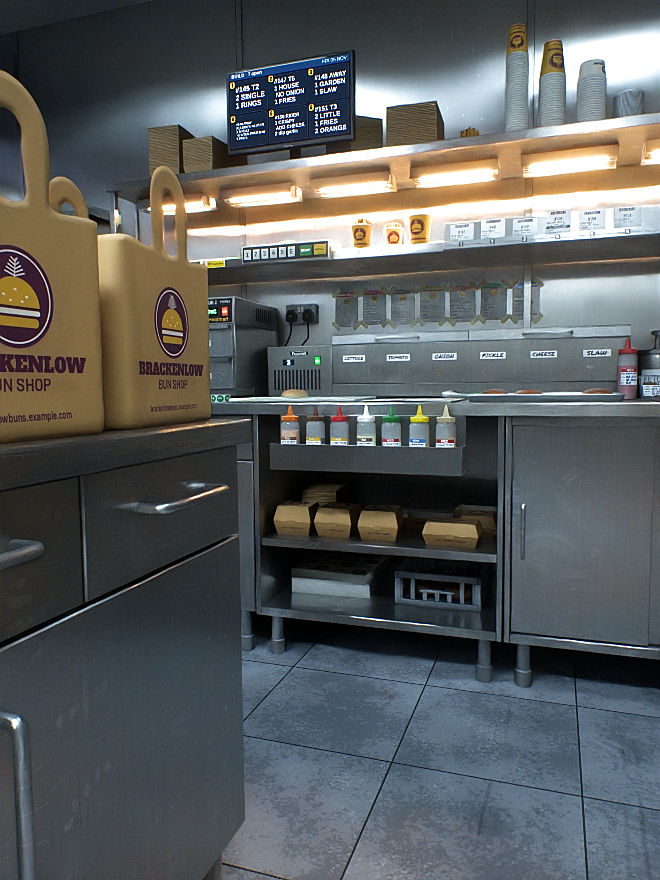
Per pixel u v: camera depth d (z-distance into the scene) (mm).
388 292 2810
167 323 994
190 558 1023
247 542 2333
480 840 1386
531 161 2319
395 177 2579
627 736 1788
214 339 2541
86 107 3225
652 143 2200
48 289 745
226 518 1130
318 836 1403
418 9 2683
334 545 2233
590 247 2262
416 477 2818
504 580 2048
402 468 2008
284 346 2918
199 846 1061
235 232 3020
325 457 2086
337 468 2076
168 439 910
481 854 1345
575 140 2203
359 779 1605
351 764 1668
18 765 638
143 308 928
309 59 2435
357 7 2762
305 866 1316
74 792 780
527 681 2076
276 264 2525
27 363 720
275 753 1721
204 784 1074
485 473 2723
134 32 3109
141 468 895
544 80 2318
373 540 2261
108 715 837
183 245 1040
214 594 1095
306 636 2520
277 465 2142
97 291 815
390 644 2435
